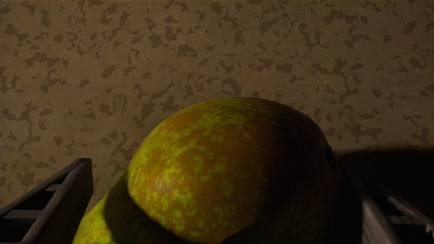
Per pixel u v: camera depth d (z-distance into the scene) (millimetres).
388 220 111
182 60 194
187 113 132
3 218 107
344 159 177
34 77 193
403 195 171
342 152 178
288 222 116
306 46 194
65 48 198
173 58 194
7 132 185
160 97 188
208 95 188
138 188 125
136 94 189
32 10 205
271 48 195
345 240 166
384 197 122
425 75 188
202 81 190
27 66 195
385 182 173
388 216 112
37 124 186
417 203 170
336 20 199
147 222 121
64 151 181
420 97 185
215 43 196
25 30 201
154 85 190
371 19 198
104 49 197
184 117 130
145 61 194
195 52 195
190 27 200
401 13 199
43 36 200
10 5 206
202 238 115
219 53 195
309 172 119
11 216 108
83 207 133
